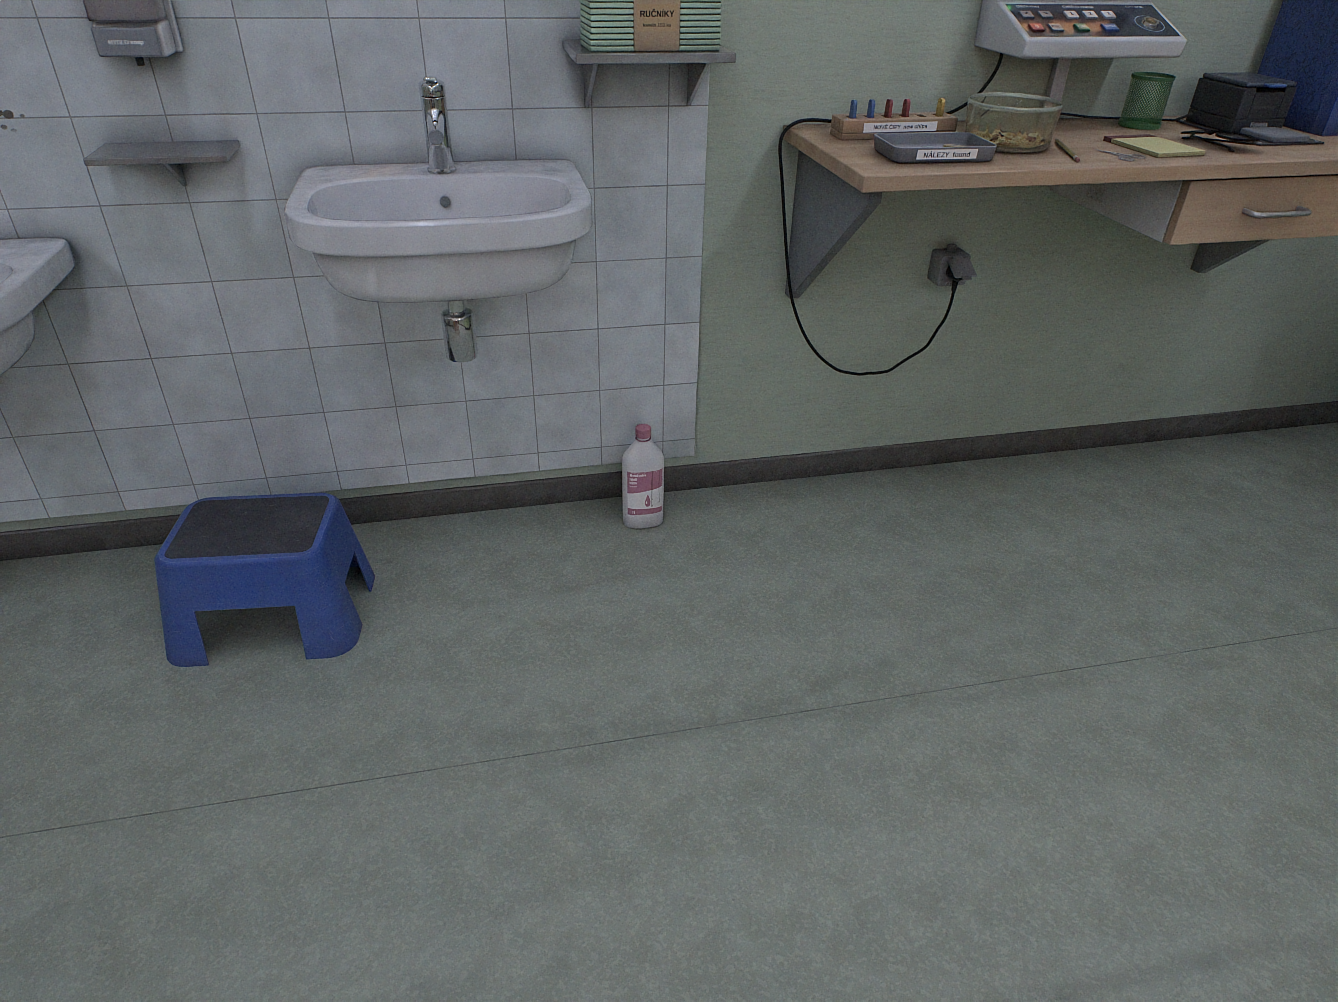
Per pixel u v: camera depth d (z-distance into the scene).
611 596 1.879
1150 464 2.382
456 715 1.594
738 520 2.123
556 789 1.465
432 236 1.364
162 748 1.518
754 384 2.112
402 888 1.312
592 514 2.131
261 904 1.286
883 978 1.216
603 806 1.439
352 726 1.568
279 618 1.799
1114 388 2.360
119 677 1.654
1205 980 1.223
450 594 1.873
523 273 1.460
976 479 2.300
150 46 1.403
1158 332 2.289
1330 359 2.471
